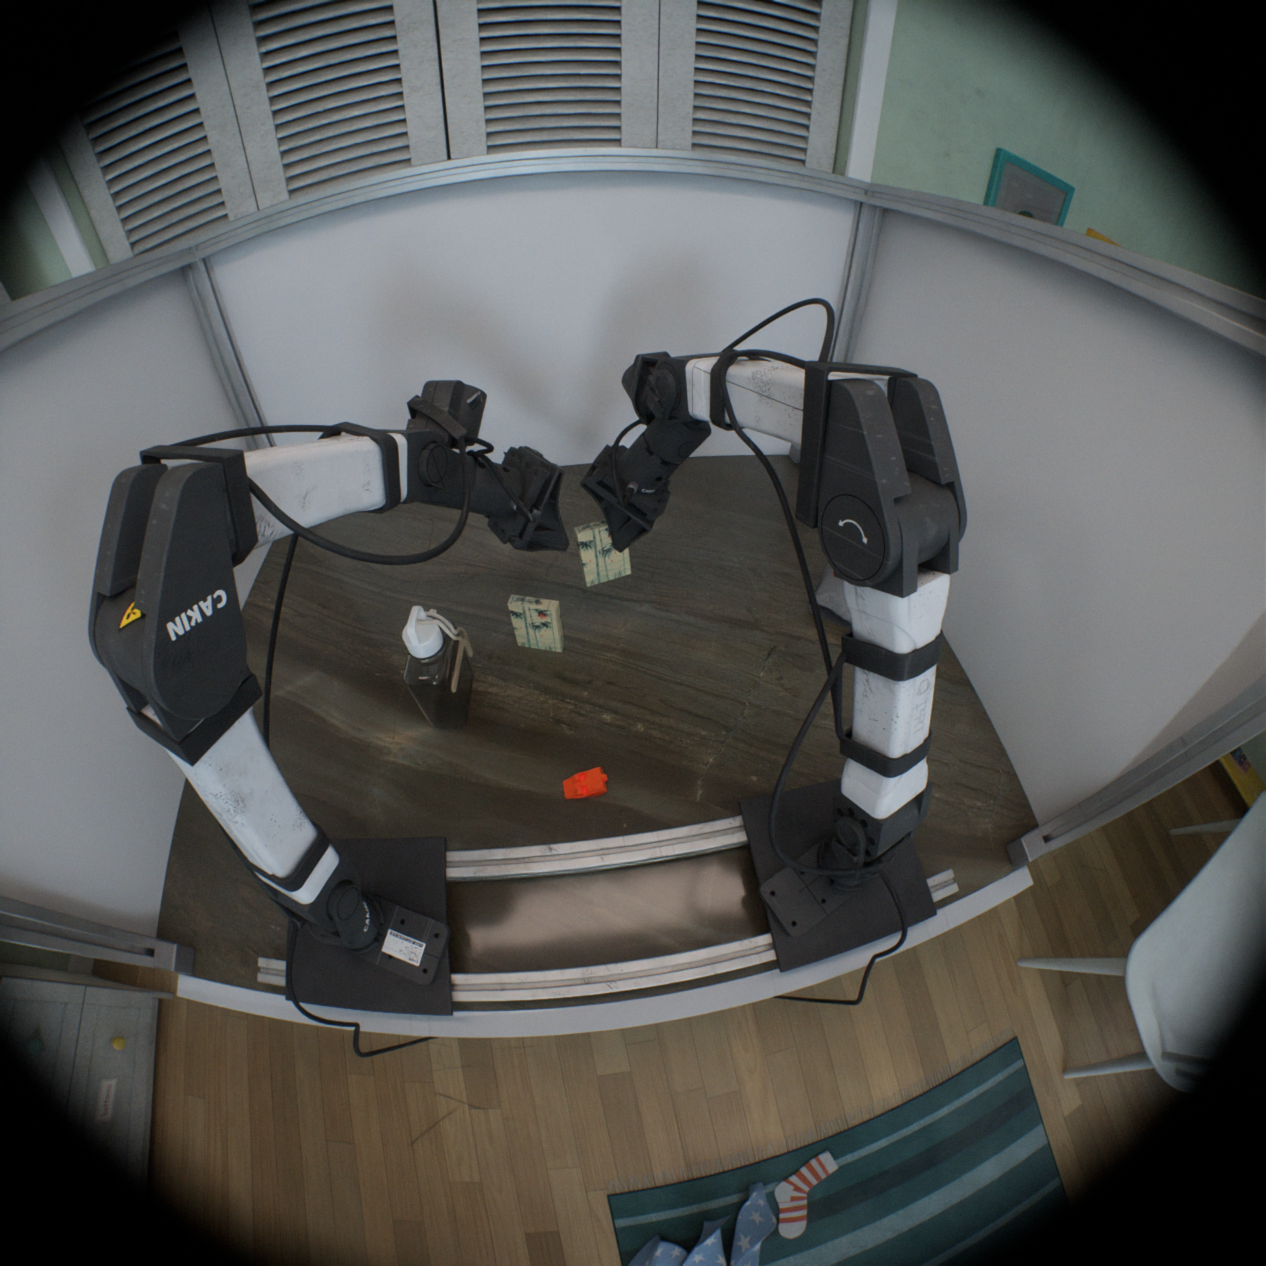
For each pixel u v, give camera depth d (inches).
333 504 11.41
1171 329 8.94
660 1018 15.46
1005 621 22.06
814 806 19.80
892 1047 32.83
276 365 27.33
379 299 25.97
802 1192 23.69
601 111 21.59
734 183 22.95
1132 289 9.22
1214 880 23.17
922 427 10.02
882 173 24.44
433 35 15.27
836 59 18.17
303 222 20.31
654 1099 31.92
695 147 24.56
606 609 29.13
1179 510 10.65
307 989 13.97
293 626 28.33
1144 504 12.28
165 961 13.19
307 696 24.94
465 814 21.10
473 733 23.85
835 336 31.71
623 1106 31.48
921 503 10.03
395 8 13.31
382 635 27.87
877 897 16.86
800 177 21.67
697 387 15.36
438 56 16.64
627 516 23.23
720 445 39.61
